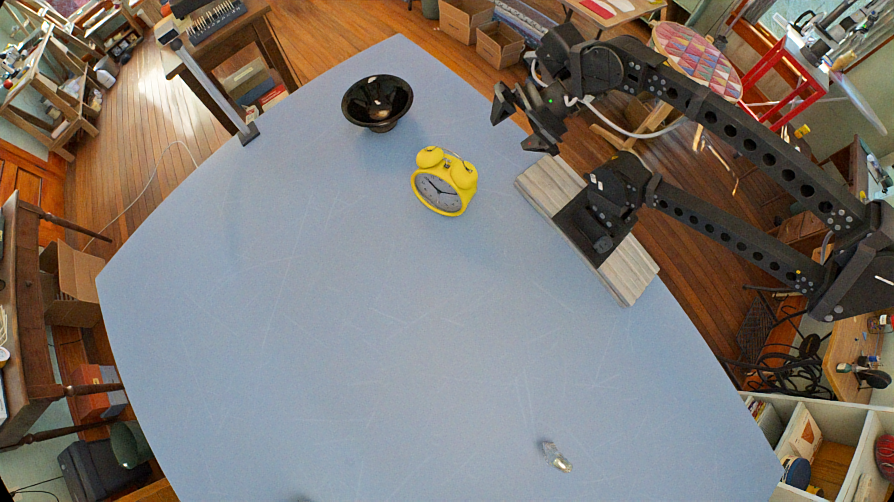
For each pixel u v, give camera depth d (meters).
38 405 0.524
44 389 0.546
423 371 0.547
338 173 0.663
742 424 0.494
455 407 0.528
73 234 1.388
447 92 0.739
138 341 0.521
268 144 0.688
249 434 0.486
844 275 0.155
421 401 0.530
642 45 0.282
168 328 0.539
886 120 0.920
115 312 0.536
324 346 0.554
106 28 1.880
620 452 0.495
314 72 1.780
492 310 0.584
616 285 0.562
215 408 0.496
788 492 0.460
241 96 1.124
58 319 0.937
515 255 0.617
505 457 0.498
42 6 1.174
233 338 0.546
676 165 1.641
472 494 0.473
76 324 1.075
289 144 0.687
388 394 0.532
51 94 1.179
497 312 0.584
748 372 1.136
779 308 1.355
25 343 0.553
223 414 0.493
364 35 1.899
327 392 0.527
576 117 1.702
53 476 0.587
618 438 0.505
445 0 1.714
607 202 0.462
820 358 0.789
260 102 1.186
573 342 0.568
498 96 0.416
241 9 0.643
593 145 1.644
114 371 1.128
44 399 0.534
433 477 0.484
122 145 1.636
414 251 0.615
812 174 0.172
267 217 0.629
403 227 0.629
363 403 0.525
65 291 0.914
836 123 1.268
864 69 0.910
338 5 2.050
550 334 0.572
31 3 1.080
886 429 0.350
